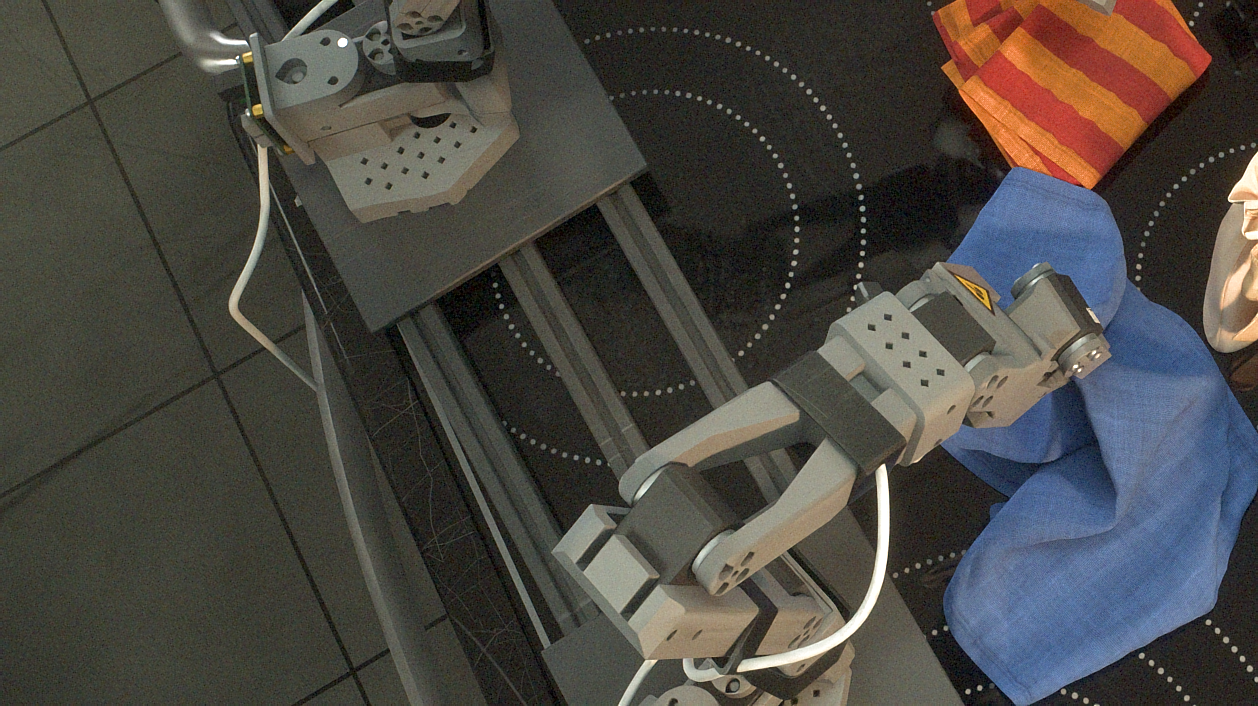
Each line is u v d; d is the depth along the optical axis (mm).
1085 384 929
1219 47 1061
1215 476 988
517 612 973
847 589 949
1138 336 1001
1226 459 991
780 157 1041
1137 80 1030
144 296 1991
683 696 859
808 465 726
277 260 2004
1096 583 976
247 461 1946
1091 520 958
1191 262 1027
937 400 751
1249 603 978
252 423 1956
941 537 986
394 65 925
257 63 933
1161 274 1025
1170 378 959
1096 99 1029
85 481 1938
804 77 1054
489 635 968
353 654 1895
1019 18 1043
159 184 2025
